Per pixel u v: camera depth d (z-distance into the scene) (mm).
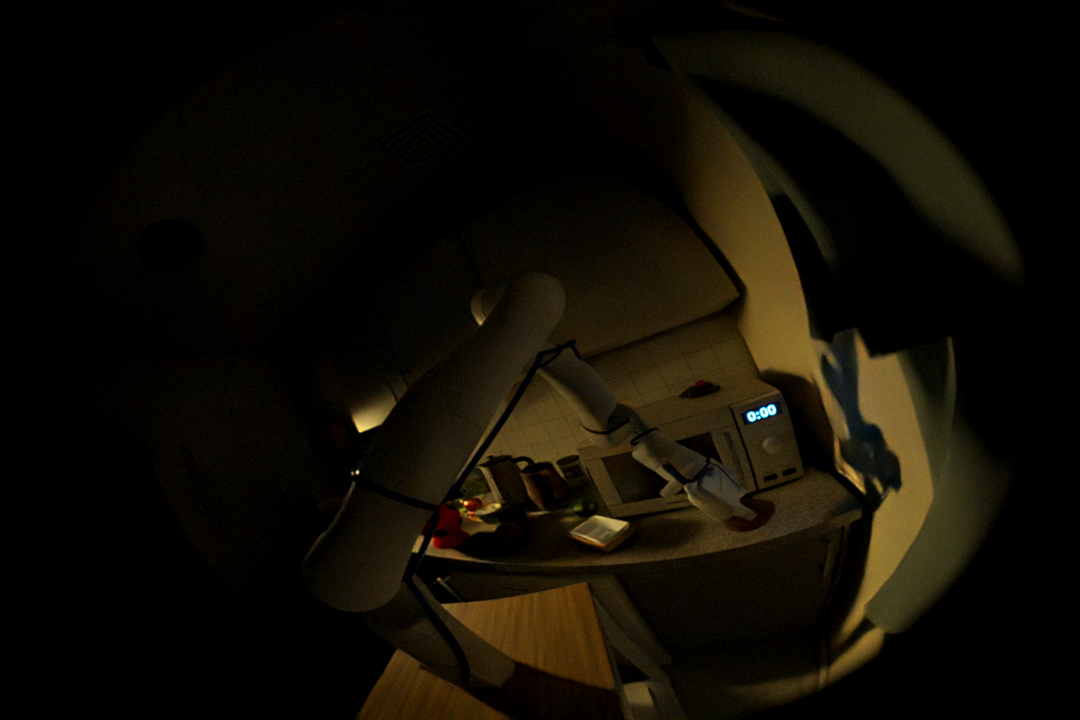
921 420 109
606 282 708
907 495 141
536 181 1074
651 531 512
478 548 616
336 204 945
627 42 86
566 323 760
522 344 303
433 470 219
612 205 676
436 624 164
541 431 1152
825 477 388
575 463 963
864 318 74
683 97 200
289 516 1347
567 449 1114
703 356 893
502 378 283
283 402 1980
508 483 930
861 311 74
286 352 2164
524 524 702
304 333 1956
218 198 507
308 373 1962
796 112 52
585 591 338
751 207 324
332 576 138
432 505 213
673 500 557
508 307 300
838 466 384
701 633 372
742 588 352
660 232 638
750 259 463
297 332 1973
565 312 758
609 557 461
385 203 1089
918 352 103
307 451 1965
